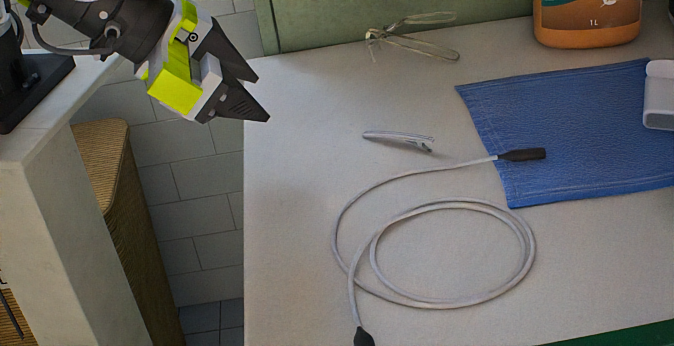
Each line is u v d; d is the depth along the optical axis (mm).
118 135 1483
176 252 1826
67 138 910
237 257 1851
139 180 1568
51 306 965
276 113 795
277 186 696
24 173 837
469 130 728
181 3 623
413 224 632
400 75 825
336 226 637
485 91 771
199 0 1493
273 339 551
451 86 794
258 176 711
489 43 858
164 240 1803
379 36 839
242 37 1545
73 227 929
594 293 546
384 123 755
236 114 622
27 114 805
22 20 1475
